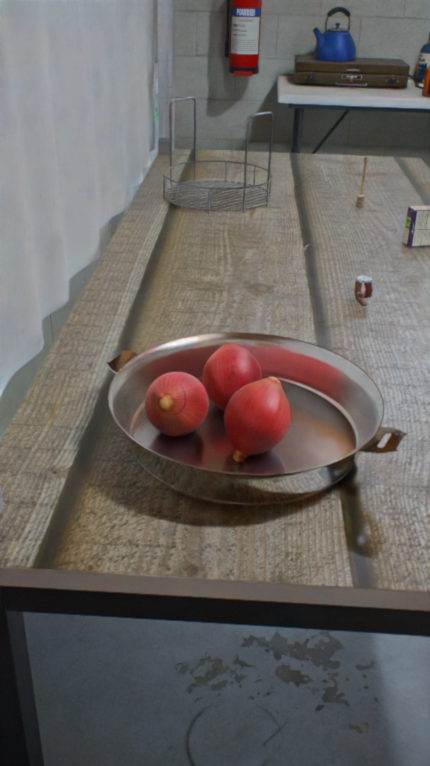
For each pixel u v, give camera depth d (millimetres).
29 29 913
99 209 1442
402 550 677
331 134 3896
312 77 3407
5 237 866
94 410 873
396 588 636
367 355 1016
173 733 1351
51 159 1019
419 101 3201
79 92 1147
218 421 849
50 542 674
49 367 961
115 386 816
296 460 786
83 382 929
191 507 722
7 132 833
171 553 665
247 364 839
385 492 751
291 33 3672
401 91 3373
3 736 780
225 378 832
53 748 1319
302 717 1387
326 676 1468
